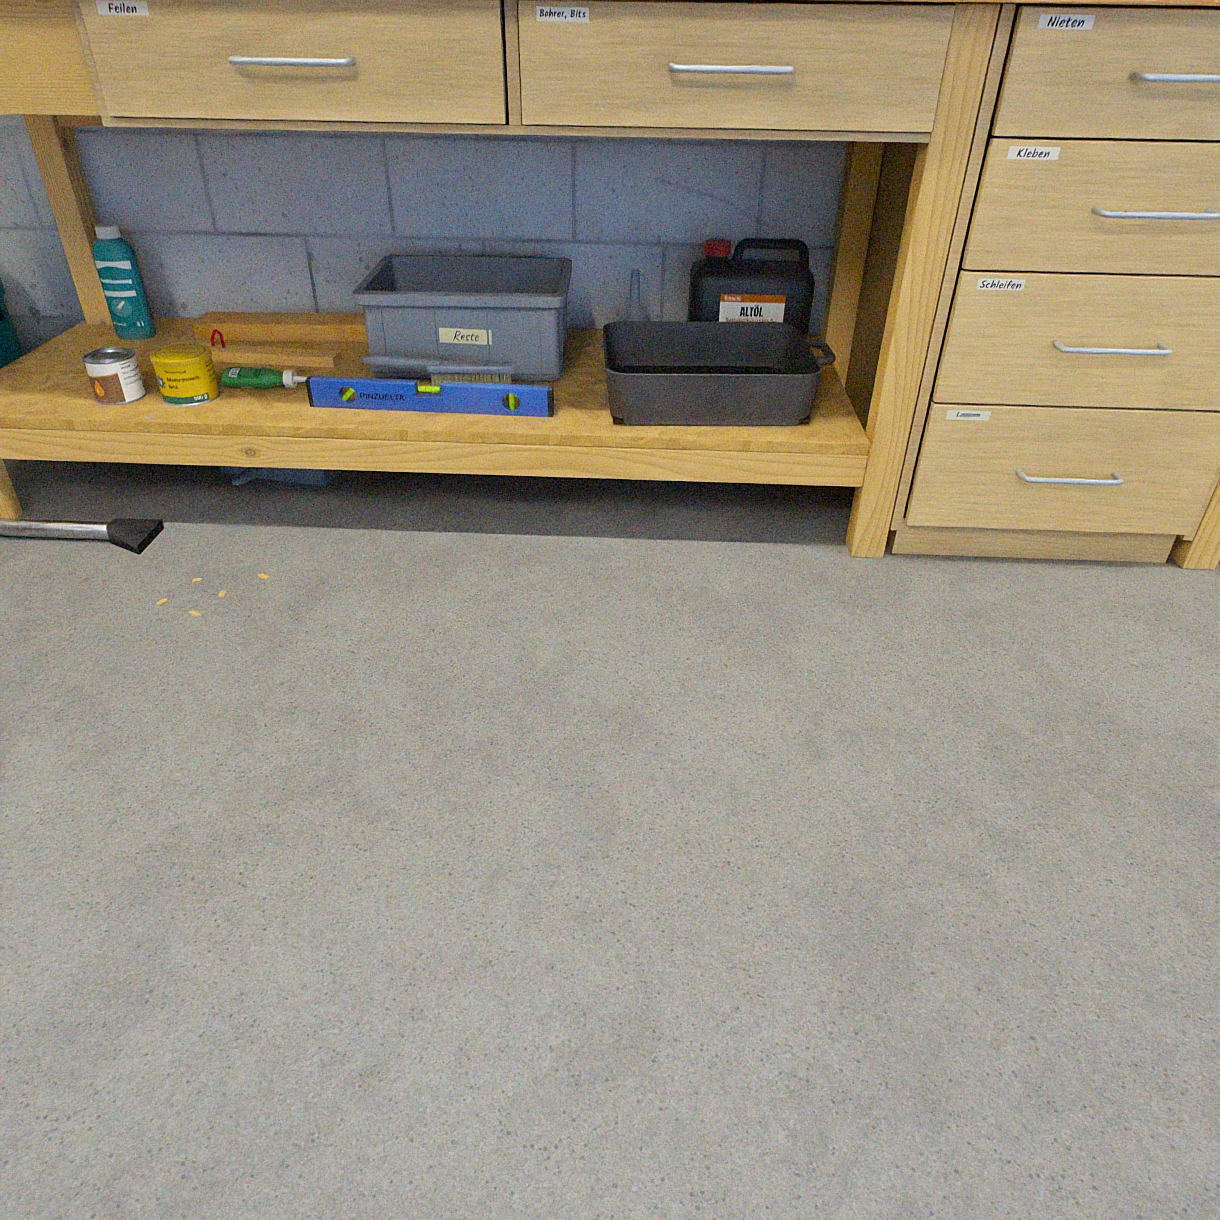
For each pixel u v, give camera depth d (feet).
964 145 4.252
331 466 5.384
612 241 6.564
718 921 3.356
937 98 4.100
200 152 6.369
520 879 3.503
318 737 4.150
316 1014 3.035
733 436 5.203
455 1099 2.809
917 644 4.795
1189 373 4.737
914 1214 2.559
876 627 4.919
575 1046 2.953
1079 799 3.885
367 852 3.604
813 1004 3.085
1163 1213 2.568
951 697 4.437
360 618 4.933
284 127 4.353
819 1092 2.839
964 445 5.022
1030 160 4.220
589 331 6.761
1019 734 4.221
